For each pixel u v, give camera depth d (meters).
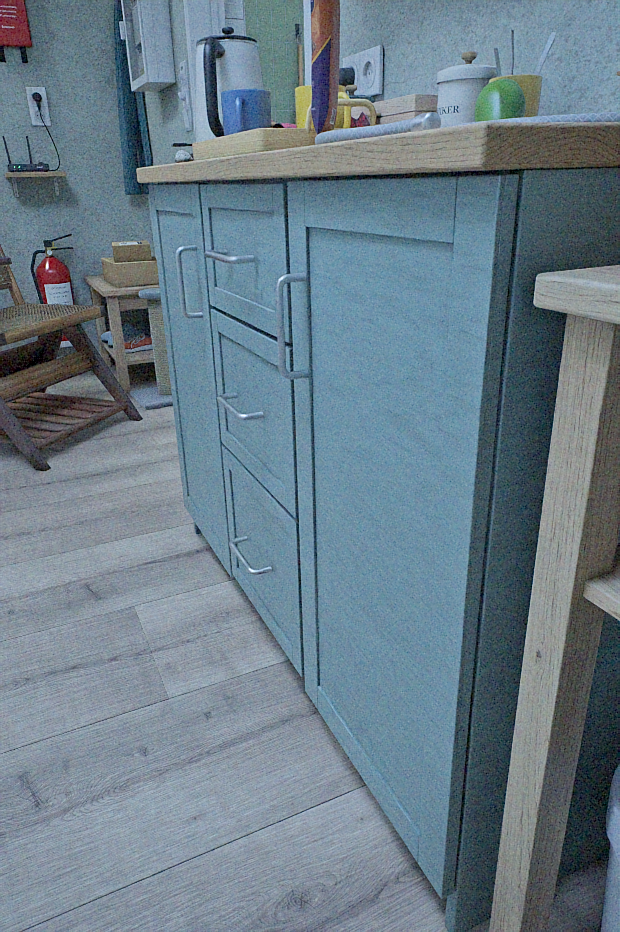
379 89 1.304
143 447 2.380
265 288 0.938
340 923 0.841
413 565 0.700
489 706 0.685
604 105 0.869
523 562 0.627
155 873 0.909
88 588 1.554
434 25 1.140
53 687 1.250
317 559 0.952
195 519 1.651
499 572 0.618
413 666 0.744
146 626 1.415
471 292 0.523
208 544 1.728
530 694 0.615
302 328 0.835
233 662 1.301
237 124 1.040
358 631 0.866
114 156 3.180
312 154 0.678
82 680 1.266
